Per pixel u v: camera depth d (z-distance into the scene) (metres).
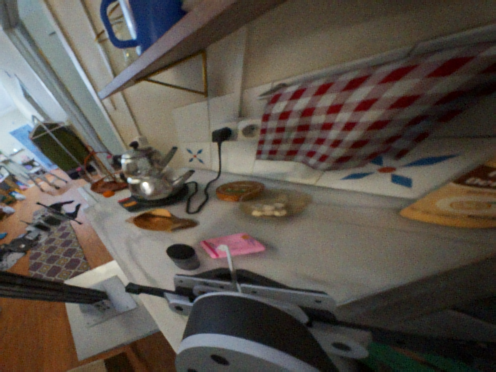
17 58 1.282
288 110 0.267
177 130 0.584
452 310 0.262
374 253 0.247
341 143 0.242
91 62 0.647
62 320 1.146
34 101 2.551
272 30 0.256
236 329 0.070
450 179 0.240
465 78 0.159
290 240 0.307
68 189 3.694
